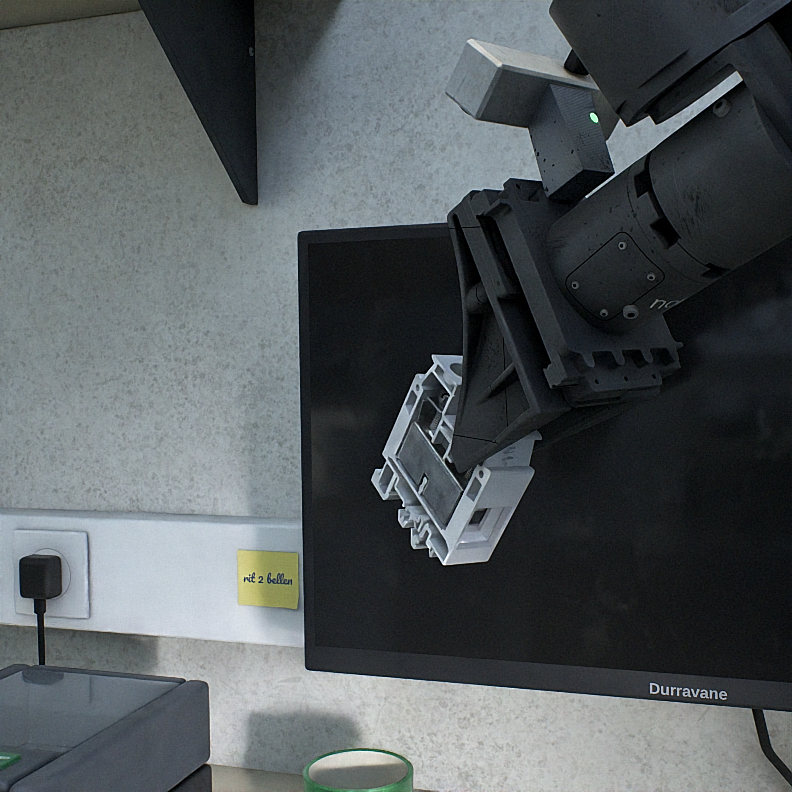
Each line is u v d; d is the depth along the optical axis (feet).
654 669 2.179
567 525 2.225
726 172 1.168
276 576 3.005
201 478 3.258
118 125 3.302
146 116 3.269
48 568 3.145
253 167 3.122
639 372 1.426
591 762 2.907
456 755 3.030
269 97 3.135
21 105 3.414
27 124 3.409
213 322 3.224
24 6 3.198
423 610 2.334
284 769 3.207
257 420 3.189
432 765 3.055
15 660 3.507
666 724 2.838
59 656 3.451
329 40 3.068
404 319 2.322
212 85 2.874
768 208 1.168
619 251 1.286
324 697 3.155
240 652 3.239
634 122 1.292
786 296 2.070
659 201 1.235
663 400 2.152
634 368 1.423
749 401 2.099
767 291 2.081
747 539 2.111
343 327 2.368
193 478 3.267
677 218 1.223
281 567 2.999
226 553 3.057
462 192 2.959
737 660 2.126
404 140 3.007
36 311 3.426
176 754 2.387
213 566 3.072
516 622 2.268
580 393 1.373
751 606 2.114
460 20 2.942
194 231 3.232
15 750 2.090
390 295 2.330
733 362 2.106
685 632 2.157
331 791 2.302
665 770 2.844
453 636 2.315
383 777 2.523
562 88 1.423
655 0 1.154
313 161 3.098
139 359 3.311
